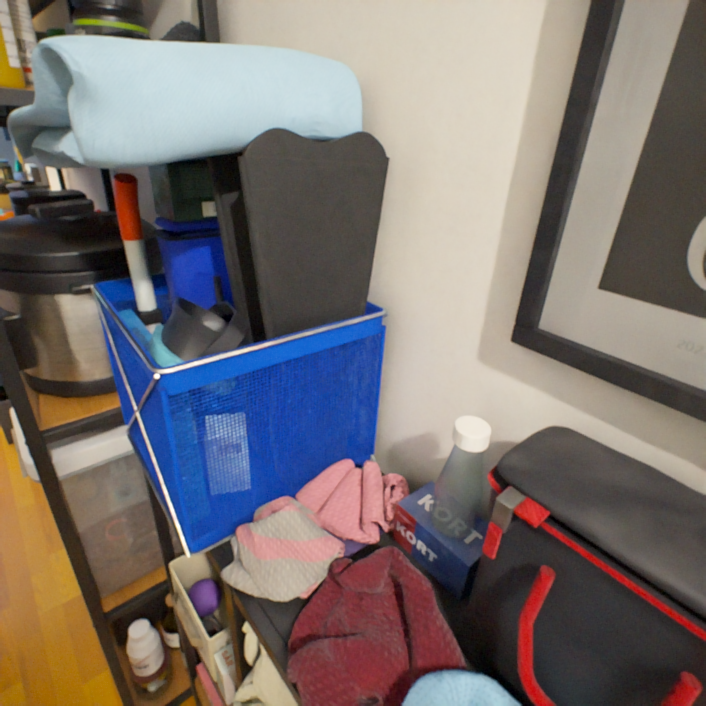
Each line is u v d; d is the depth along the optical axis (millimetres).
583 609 292
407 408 560
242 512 530
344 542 496
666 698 248
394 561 428
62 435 715
